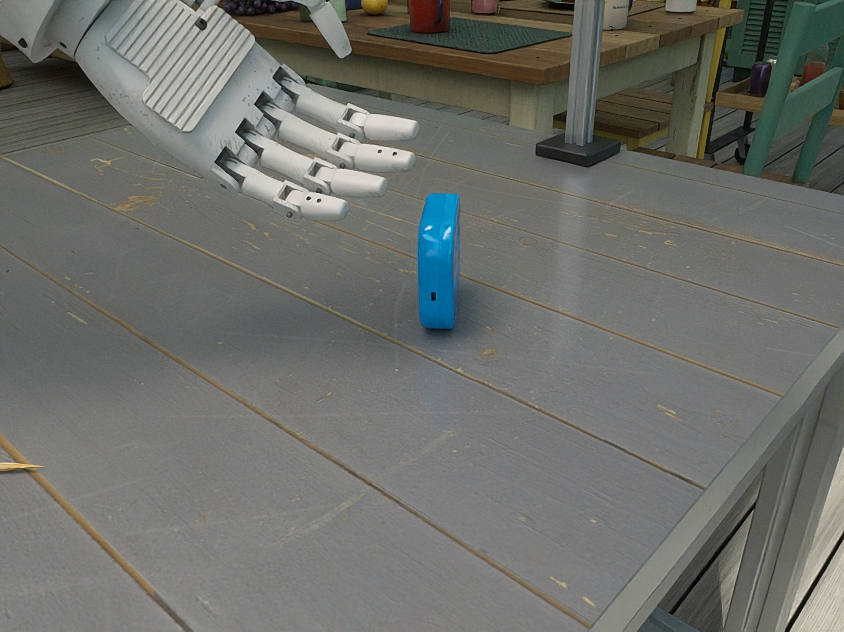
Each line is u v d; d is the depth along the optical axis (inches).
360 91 168.79
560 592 11.34
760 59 114.70
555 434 14.57
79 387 16.28
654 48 59.61
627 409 15.21
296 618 11.04
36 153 30.86
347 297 19.57
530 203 24.98
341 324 18.38
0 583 11.71
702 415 14.99
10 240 23.22
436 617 11.00
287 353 17.29
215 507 13.05
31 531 12.65
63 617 11.14
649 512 12.73
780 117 49.47
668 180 26.60
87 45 14.41
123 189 26.95
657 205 24.60
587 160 27.84
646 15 67.88
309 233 23.21
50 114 157.02
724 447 14.14
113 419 15.27
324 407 15.48
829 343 17.42
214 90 15.29
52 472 13.92
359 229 23.40
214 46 15.43
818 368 17.39
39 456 14.32
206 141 15.22
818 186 111.90
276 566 11.89
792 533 28.47
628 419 14.93
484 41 57.68
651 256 21.31
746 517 55.75
